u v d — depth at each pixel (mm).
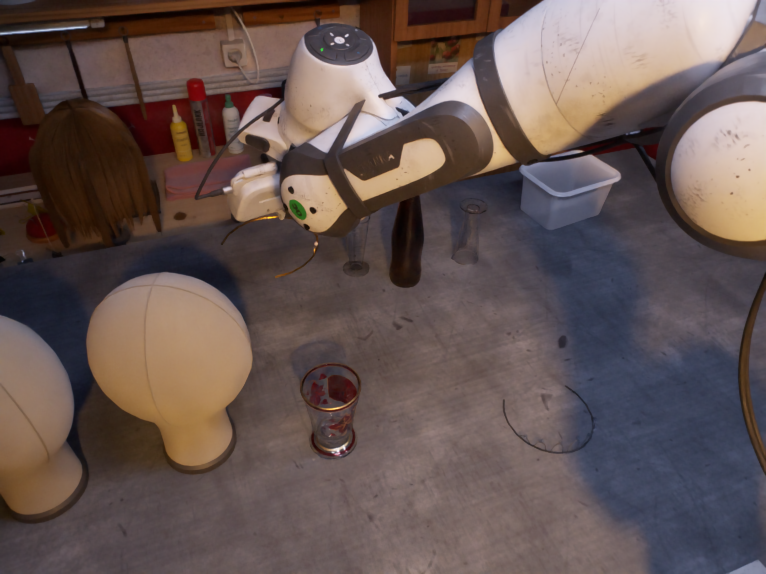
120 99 1677
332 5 1684
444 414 880
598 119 392
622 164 1473
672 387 927
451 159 447
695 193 293
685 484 799
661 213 1306
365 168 499
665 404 901
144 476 794
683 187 299
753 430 429
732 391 923
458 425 866
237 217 757
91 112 1148
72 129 1116
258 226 1243
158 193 1626
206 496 774
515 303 1071
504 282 1116
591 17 362
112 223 1223
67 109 1145
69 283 1094
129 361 623
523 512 764
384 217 1277
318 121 622
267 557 714
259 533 737
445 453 829
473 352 977
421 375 937
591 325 1031
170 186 1596
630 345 995
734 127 270
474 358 967
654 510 769
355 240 1070
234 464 810
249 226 1243
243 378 704
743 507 775
